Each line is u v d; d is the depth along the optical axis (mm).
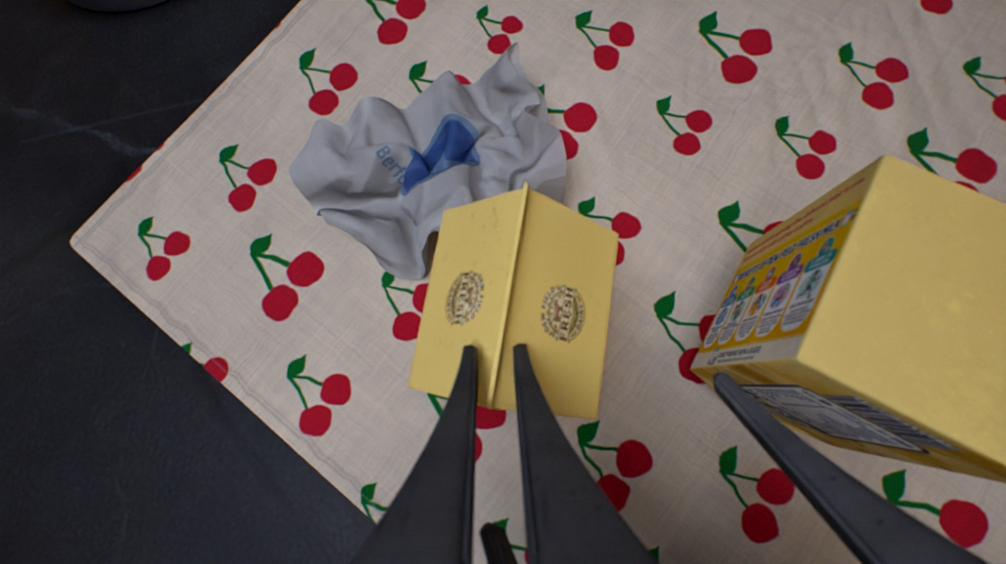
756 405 122
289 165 329
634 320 290
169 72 354
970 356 136
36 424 298
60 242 326
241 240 318
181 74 353
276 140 334
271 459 284
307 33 354
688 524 262
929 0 329
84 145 343
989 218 144
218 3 366
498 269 163
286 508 277
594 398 179
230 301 308
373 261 309
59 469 290
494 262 166
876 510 100
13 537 283
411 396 287
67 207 332
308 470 282
